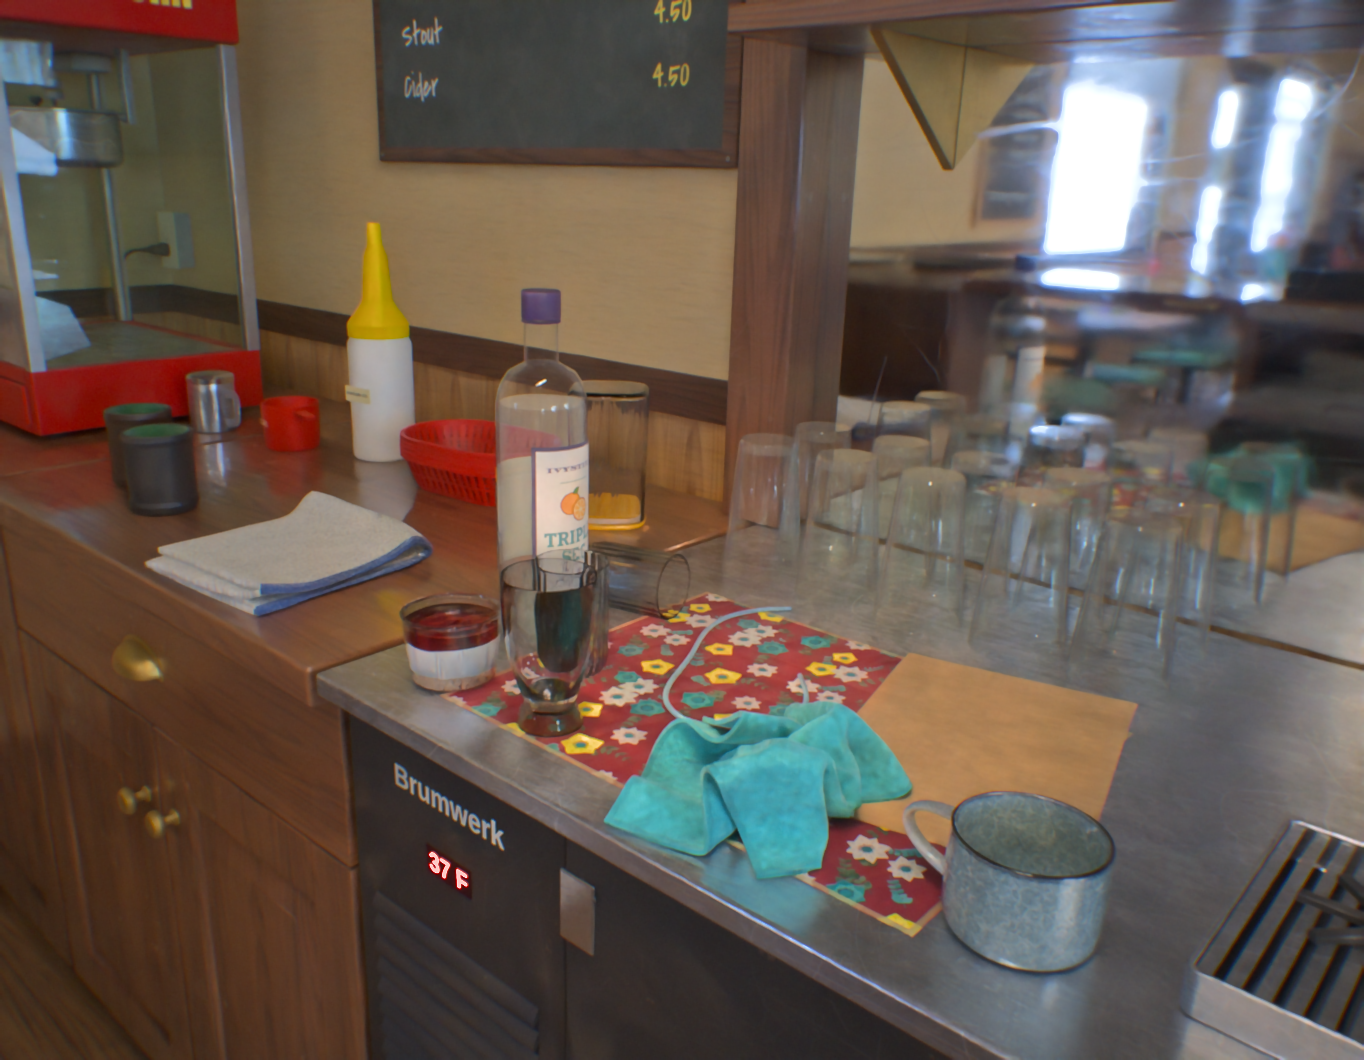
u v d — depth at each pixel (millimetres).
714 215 1417
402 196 1837
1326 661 1049
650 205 1484
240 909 1250
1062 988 600
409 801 948
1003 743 857
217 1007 1376
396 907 1001
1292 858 717
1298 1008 552
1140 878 697
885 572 1231
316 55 1912
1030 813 670
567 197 1584
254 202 2149
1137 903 673
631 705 905
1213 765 837
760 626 1072
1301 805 785
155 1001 1527
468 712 888
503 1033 923
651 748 838
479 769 812
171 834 1341
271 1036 1269
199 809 1266
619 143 1473
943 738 862
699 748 823
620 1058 813
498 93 1606
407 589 1144
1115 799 787
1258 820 765
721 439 1489
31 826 1762
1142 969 616
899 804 769
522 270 1680
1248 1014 558
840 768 751
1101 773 817
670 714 892
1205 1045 563
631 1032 797
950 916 634
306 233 2051
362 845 1022
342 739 1005
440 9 1650
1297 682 982
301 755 1064
